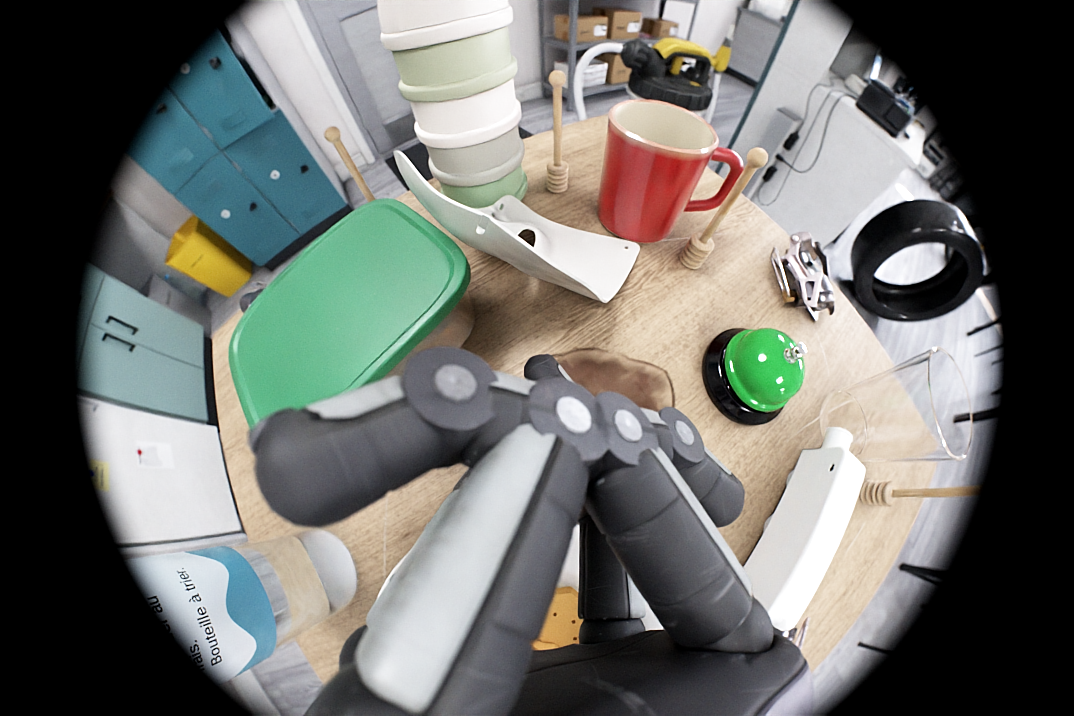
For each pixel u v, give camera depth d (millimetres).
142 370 558
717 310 201
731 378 160
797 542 110
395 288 146
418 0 79
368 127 1275
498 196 225
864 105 425
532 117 1545
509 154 196
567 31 1130
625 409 57
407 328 137
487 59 122
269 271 1207
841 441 131
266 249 1058
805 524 113
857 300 1017
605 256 219
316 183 1003
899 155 401
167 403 636
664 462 51
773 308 200
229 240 884
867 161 510
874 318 979
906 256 1136
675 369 186
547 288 211
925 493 89
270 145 734
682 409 177
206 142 535
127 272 709
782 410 172
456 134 162
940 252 1179
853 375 176
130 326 523
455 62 116
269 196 891
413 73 121
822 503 111
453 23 93
